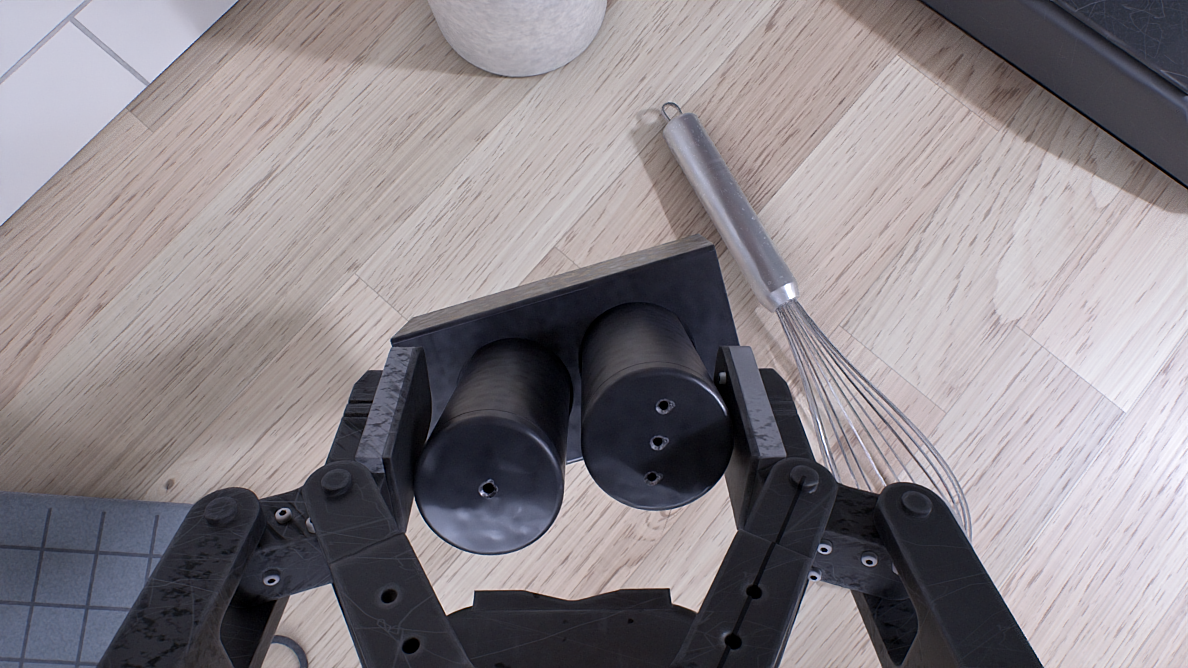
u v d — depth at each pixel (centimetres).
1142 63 34.9
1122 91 36.2
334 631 35.5
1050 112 40.3
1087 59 36.1
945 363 37.8
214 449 37.1
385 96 40.5
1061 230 39.1
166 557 11.7
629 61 40.9
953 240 39.0
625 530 36.4
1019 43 38.0
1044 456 37.0
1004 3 36.7
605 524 36.4
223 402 37.5
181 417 37.4
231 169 39.8
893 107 40.4
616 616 11.1
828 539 13.0
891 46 41.0
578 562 36.1
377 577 10.9
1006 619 11.0
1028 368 37.8
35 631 33.9
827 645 35.4
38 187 39.3
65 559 34.5
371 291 38.5
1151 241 39.0
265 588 13.0
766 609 10.5
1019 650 10.6
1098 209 39.3
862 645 35.4
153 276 38.7
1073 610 35.7
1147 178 39.6
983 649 10.6
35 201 39.4
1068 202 39.4
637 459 15.2
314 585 13.4
